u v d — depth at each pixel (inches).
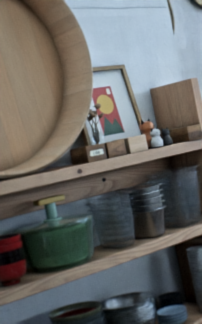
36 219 87.52
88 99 87.74
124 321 85.22
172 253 103.38
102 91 97.96
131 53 104.38
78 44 89.69
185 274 102.39
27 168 79.87
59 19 89.87
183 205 103.26
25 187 76.72
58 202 88.56
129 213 92.25
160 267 101.18
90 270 81.10
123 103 99.89
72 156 85.67
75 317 79.76
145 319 86.14
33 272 81.16
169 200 104.83
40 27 91.25
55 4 88.54
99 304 84.18
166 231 95.04
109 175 95.38
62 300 88.06
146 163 100.67
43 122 88.52
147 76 105.96
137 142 90.32
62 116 89.90
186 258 101.85
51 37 92.21
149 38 107.65
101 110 96.63
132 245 88.38
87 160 83.90
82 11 98.88
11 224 84.77
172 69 110.15
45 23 91.51
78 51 89.94
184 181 102.54
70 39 90.33
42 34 91.25
